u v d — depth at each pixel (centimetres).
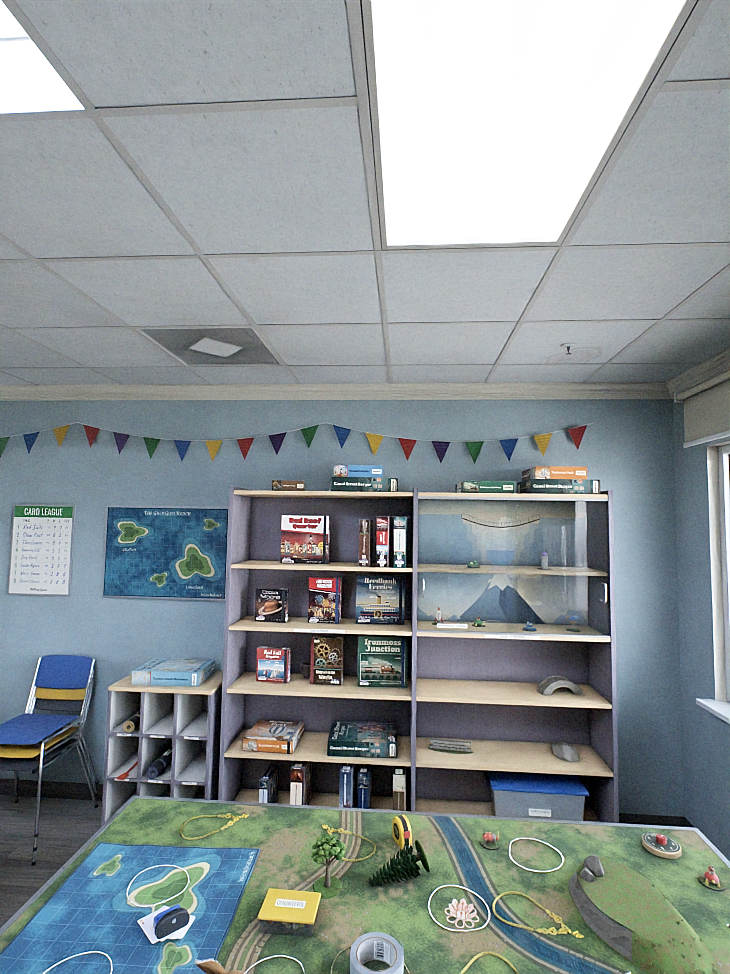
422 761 282.8
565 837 151.2
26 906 120.9
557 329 233.3
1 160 128.3
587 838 150.9
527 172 130.4
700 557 288.8
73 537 341.8
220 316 224.5
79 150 124.5
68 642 337.8
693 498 296.4
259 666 306.9
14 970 103.6
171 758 304.1
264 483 336.3
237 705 311.5
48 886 127.6
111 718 293.2
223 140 120.5
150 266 181.1
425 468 329.3
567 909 122.8
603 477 320.7
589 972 105.5
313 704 321.7
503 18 90.9
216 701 295.9
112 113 112.8
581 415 324.6
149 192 139.9
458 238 161.0
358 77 102.7
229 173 131.9
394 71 101.9
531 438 325.8
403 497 309.6
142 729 289.6
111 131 118.1
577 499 285.5
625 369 290.8
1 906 237.1
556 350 261.2
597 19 90.8
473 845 146.7
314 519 311.7
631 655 311.4
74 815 310.7
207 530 335.1
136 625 335.3
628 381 314.6
